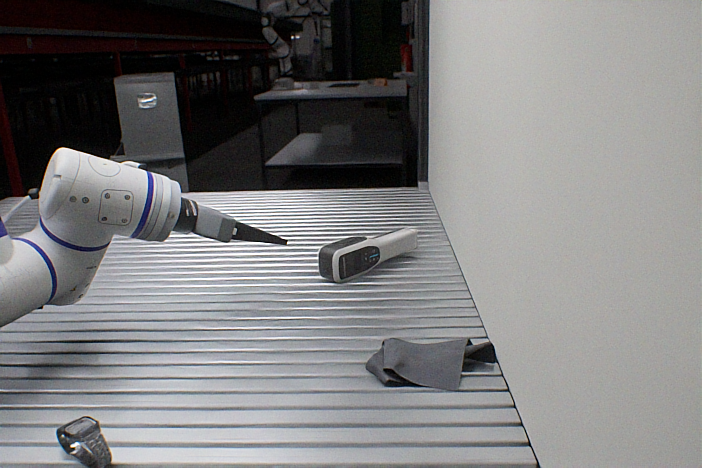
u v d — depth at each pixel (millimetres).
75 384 746
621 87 368
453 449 602
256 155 6907
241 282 1060
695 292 287
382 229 1338
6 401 713
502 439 615
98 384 745
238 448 616
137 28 7060
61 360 807
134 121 2627
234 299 989
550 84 516
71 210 752
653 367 333
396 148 5667
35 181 5912
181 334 871
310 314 923
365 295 986
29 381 757
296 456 600
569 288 477
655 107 324
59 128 10390
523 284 626
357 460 591
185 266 1152
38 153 7688
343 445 622
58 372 776
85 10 5852
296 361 786
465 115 993
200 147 7651
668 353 315
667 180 313
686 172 293
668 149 311
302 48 24735
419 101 1627
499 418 649
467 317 902
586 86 429
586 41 426
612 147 384
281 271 1110
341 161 5115
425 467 586
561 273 497
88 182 752
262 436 634
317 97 4893
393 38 11731
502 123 711
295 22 16981
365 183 5285
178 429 650
